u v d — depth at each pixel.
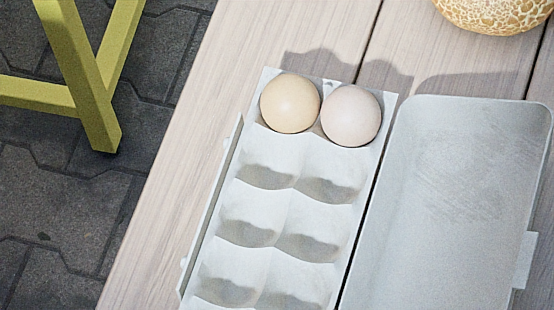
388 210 1.121
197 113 1.194
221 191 1.121
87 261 2.099
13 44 2.278
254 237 1.134
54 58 2.260
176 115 1.194
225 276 1.117
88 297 2.073
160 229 1.148
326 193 1.146
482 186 1.121
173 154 1.178
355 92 1.121
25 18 2.299
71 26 1.878
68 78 1.983
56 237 2.120
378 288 1.103
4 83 2.085
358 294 1.086
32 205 2.147
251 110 1.151
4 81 2.086
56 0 1.815
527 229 1.057
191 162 1.173
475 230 1.104
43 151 2.186
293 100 1.124
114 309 1.121
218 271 1.111
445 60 1.198
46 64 2.256
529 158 1.121
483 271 1.085
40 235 2.124
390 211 1.124
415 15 1.220
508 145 1.132
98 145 2.139
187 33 2.261
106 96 2.063
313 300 1.106
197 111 1.195
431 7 1.222
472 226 1.107
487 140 1.141
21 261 2.107
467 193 1.122
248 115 1.150
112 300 1.124
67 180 2.162
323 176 1.147
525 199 1.104
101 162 2.169
